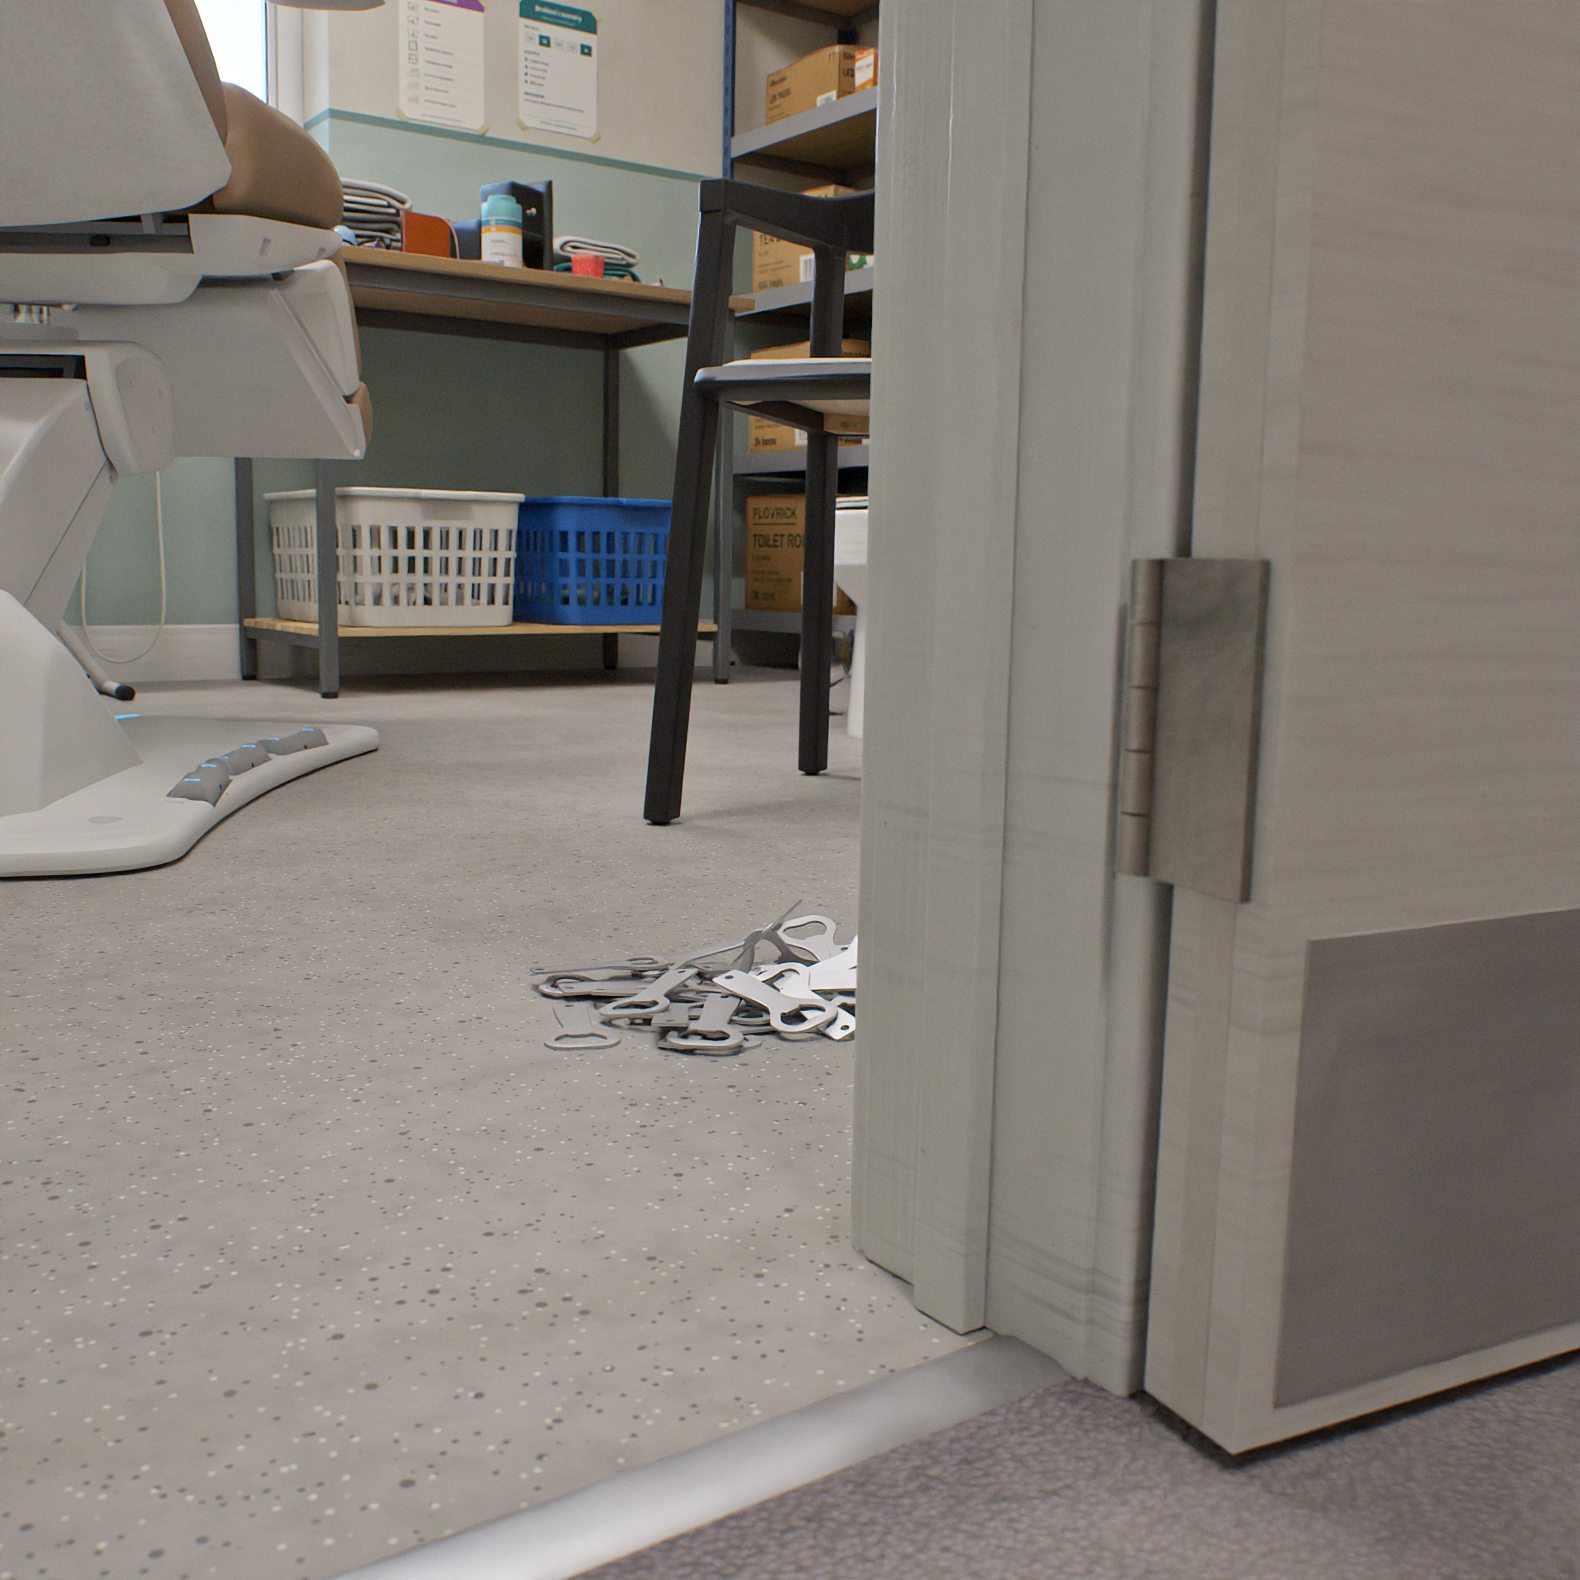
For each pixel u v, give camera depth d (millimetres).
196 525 3419
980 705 538
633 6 3866
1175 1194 499
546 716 2782
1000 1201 565
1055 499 519
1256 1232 470
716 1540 446
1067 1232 538
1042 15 508
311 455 2472
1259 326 447
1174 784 485
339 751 2096
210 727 2056
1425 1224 501
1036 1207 550
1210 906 478
